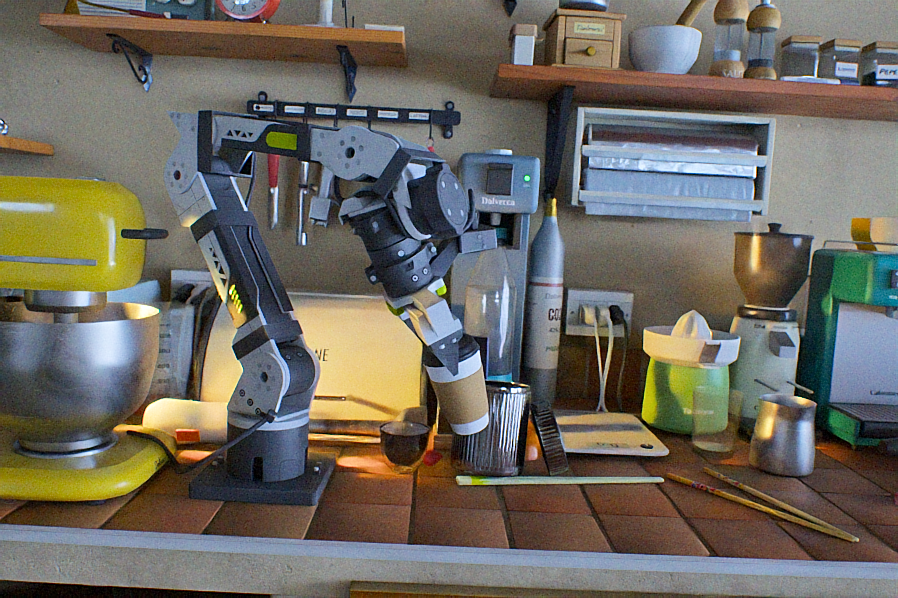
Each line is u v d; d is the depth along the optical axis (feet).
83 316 3.137
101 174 4.527
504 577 2.433
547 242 4.265
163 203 4.551
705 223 4.605
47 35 4.438
